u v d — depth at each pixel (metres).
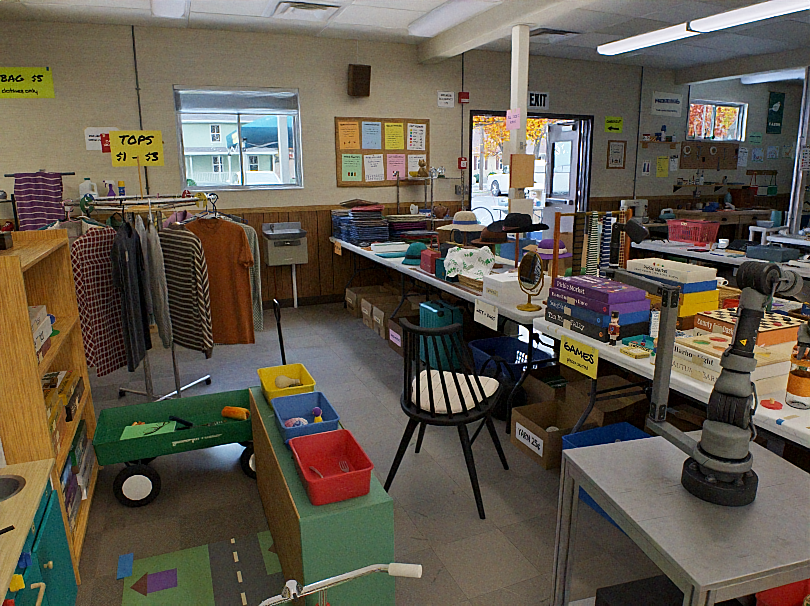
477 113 6.388
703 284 2.458
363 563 1.596
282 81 5.501
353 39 5.677
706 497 1.290
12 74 4.618
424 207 6.385
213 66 5.230
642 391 2.520
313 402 2.141
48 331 2.042
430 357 4.021
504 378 3.357
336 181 5.931
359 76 5.587
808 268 3.947
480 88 6.338
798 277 1.286
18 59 4.612
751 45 5.773
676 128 7.591
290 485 1.664
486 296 3.088
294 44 5.468
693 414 2.551
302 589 1.195
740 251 4.629
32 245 2.218
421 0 4.355
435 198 6.416
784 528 1.182
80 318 2.712
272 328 5.226
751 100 8.049
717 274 7.708
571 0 3.710
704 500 1.295
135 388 3.787
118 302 3.024
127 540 2.201
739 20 4.476
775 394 1.731
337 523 1.533
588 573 2.009
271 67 5.433
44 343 1.989
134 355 2.870
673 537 1.168
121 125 5.037
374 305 5.108
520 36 4.345
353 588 1.602
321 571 1.547
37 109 4.750
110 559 2.086
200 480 2.649
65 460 1.978
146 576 1.994
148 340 3.161
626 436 2.684
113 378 3.971
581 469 1.454
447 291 3.469
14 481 1.643
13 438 1.766
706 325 2.252
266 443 2.013
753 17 4.368
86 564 2.055
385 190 6.163
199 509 2.417
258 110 5.488
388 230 5.449
